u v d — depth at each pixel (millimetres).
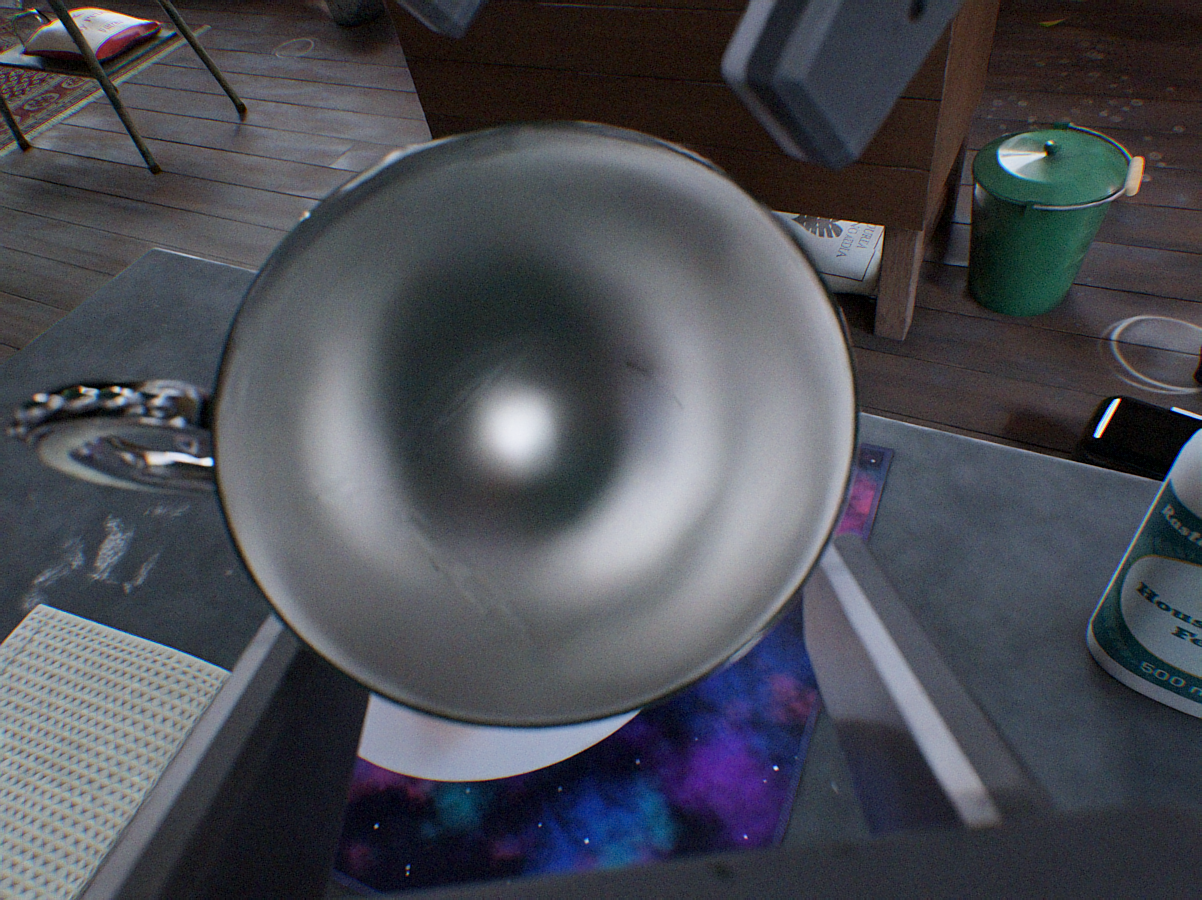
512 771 361
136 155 2706
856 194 1427
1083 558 423
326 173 2444
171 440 586
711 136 1473
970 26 1307
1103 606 368
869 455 484
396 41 3016
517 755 365
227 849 81
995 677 390
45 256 2361
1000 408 1493
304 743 101
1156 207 1790
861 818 359
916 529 449
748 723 391
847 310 1723
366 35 3094
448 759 368
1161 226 1748
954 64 1262
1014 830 56
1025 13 2442
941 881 53
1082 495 447
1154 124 1987
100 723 438
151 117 2885
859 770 104
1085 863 53
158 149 2712
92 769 422
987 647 400
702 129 1471
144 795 411
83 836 401
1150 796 349
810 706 392
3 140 2910
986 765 75
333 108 2726
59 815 409
